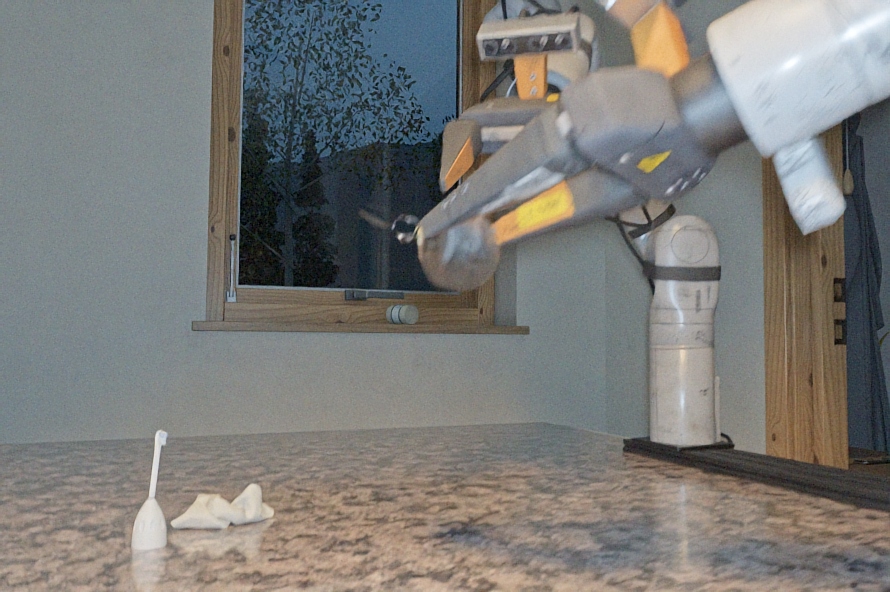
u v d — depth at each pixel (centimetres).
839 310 151.4
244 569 55.6
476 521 70.9
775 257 151.8
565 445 122.7
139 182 168.3
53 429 159.7
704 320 106.9
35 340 159.3
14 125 159.7
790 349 149.1
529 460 107.1
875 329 226.9
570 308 207.7
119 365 165.0
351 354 184.3
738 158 164.6
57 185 162.2
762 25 35.4
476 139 66.8
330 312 197.0
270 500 79.3
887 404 224.3
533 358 202.7
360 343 185.3
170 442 122.3
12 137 159.4
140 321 167.0
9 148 159.1
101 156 165.7
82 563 56.7
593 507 77.2
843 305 151.8
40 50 162.2
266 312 191.0
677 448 103.5
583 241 210.2
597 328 210.6
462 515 73.2
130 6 169.3
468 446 120.6
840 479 84.5
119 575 53.9
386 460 106.0
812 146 38.1
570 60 76.1
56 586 51.5
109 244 165.4
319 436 131.3
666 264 107.4
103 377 163.7
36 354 159.2
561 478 93.3
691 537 65.7
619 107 36.9
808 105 35.5
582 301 209.2
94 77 165.9
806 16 34.4
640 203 47.0
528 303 202.9
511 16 110.7
